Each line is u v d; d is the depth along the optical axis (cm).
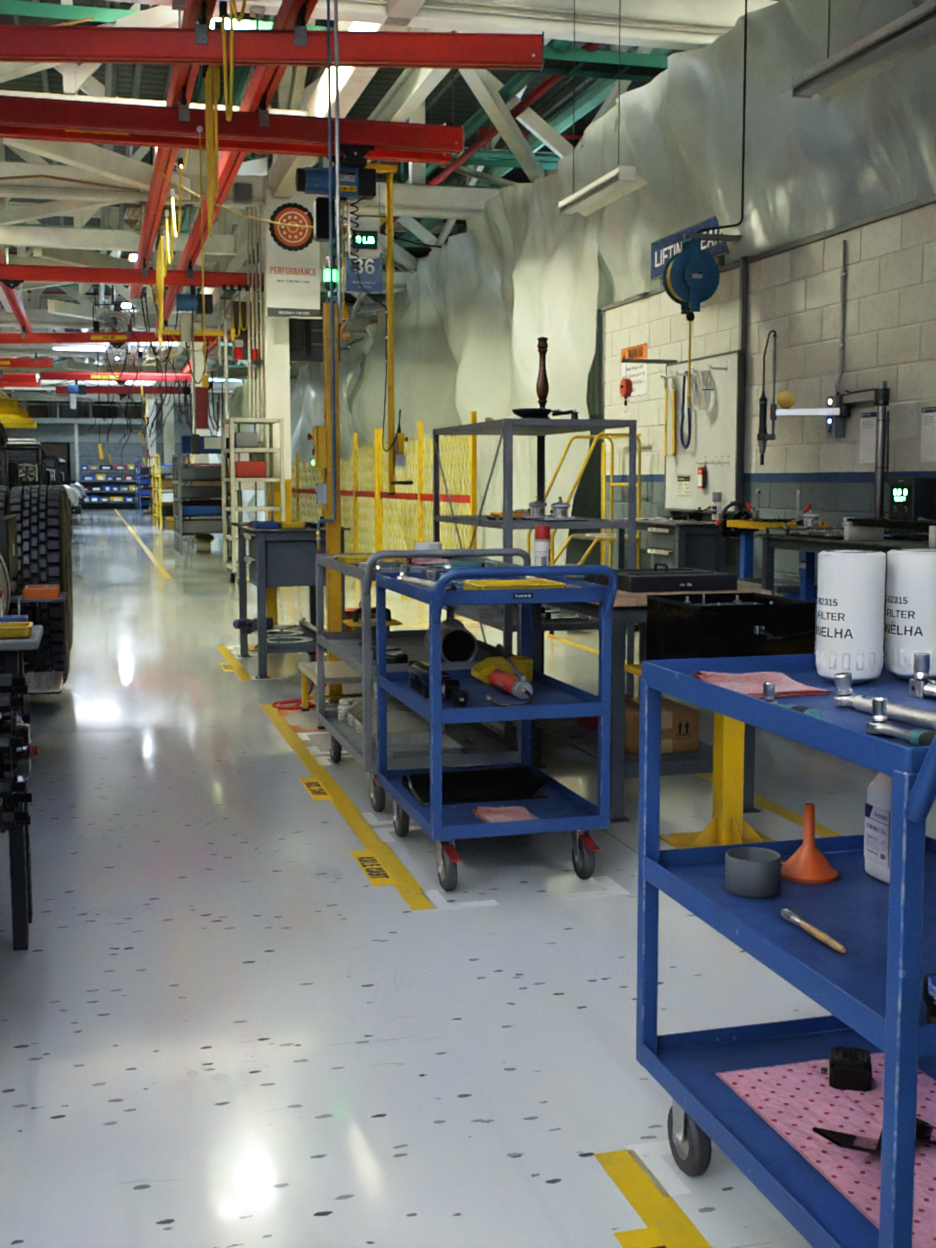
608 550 1165.9
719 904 219.9
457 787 448.5
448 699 425.8
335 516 718.4
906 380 732.9
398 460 995.7
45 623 679.6
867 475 772.4
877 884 230.6
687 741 501.1
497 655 531.9
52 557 676.8
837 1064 229.0
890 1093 164.3
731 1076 234.3
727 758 440.8
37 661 531.4
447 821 410.0
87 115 900.4
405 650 548.5
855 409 782.6
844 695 205.6
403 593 419.5
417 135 958.1
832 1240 178.8
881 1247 167.3
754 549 907.5
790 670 243.8
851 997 172.5
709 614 415.8
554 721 564.9
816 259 819.6
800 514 764.8
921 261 716.6
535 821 399.7
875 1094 227.3
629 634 609.4
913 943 161.7
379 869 422.0
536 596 392.9
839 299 795.8
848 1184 198.3
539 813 419.6
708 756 492.9
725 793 441.8
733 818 442.8
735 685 222.4
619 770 479.9
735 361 911.4
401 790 451.0
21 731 277.1
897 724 191.2
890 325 746.0
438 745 389.6
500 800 436.3
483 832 395.8
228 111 742.1
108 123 904.3
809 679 234.4
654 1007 240.6
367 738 485.9
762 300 886.6
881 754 164.3
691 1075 234.9
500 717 393.7
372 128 949.5
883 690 222.0
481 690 443.9
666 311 1034.2
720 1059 241.4
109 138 937.3
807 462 836.9
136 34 753.1
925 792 156.8
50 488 709.6
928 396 714.1
